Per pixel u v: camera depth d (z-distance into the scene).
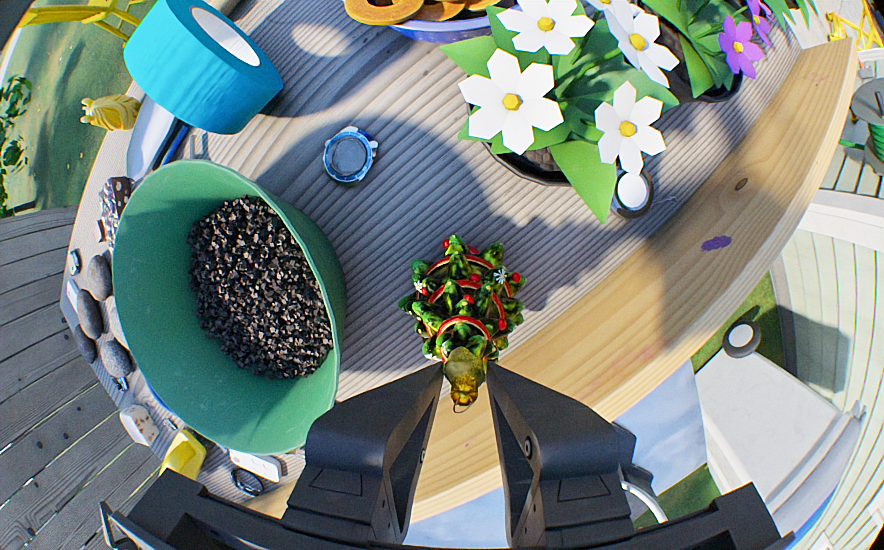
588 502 0.050
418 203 0.255
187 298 0.278
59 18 0.396
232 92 0.167
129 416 0.344
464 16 0.198
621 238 0.240
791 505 0.269
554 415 0.073
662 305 0.165
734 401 0.769
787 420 0.492
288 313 0.256
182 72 0.135
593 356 0.185
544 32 0.087
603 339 0.190
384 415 0.078
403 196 0.255
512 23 0.089
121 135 0.274
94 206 0.304
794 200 0.103
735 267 0.128
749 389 0.737
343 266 0.274
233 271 0.255
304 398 0.250
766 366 0.721
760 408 0.636
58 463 0.475
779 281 0.863
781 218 0.109
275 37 0.232
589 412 0.071
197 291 0.290
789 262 0.747
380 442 0.066
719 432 0.738
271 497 0.345
